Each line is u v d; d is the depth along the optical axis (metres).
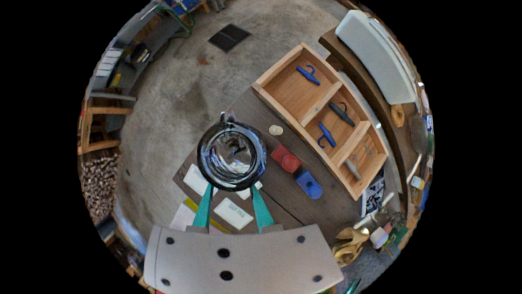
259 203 0.142
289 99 0.303
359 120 0.295
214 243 0.076
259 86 0.265
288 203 0.340
